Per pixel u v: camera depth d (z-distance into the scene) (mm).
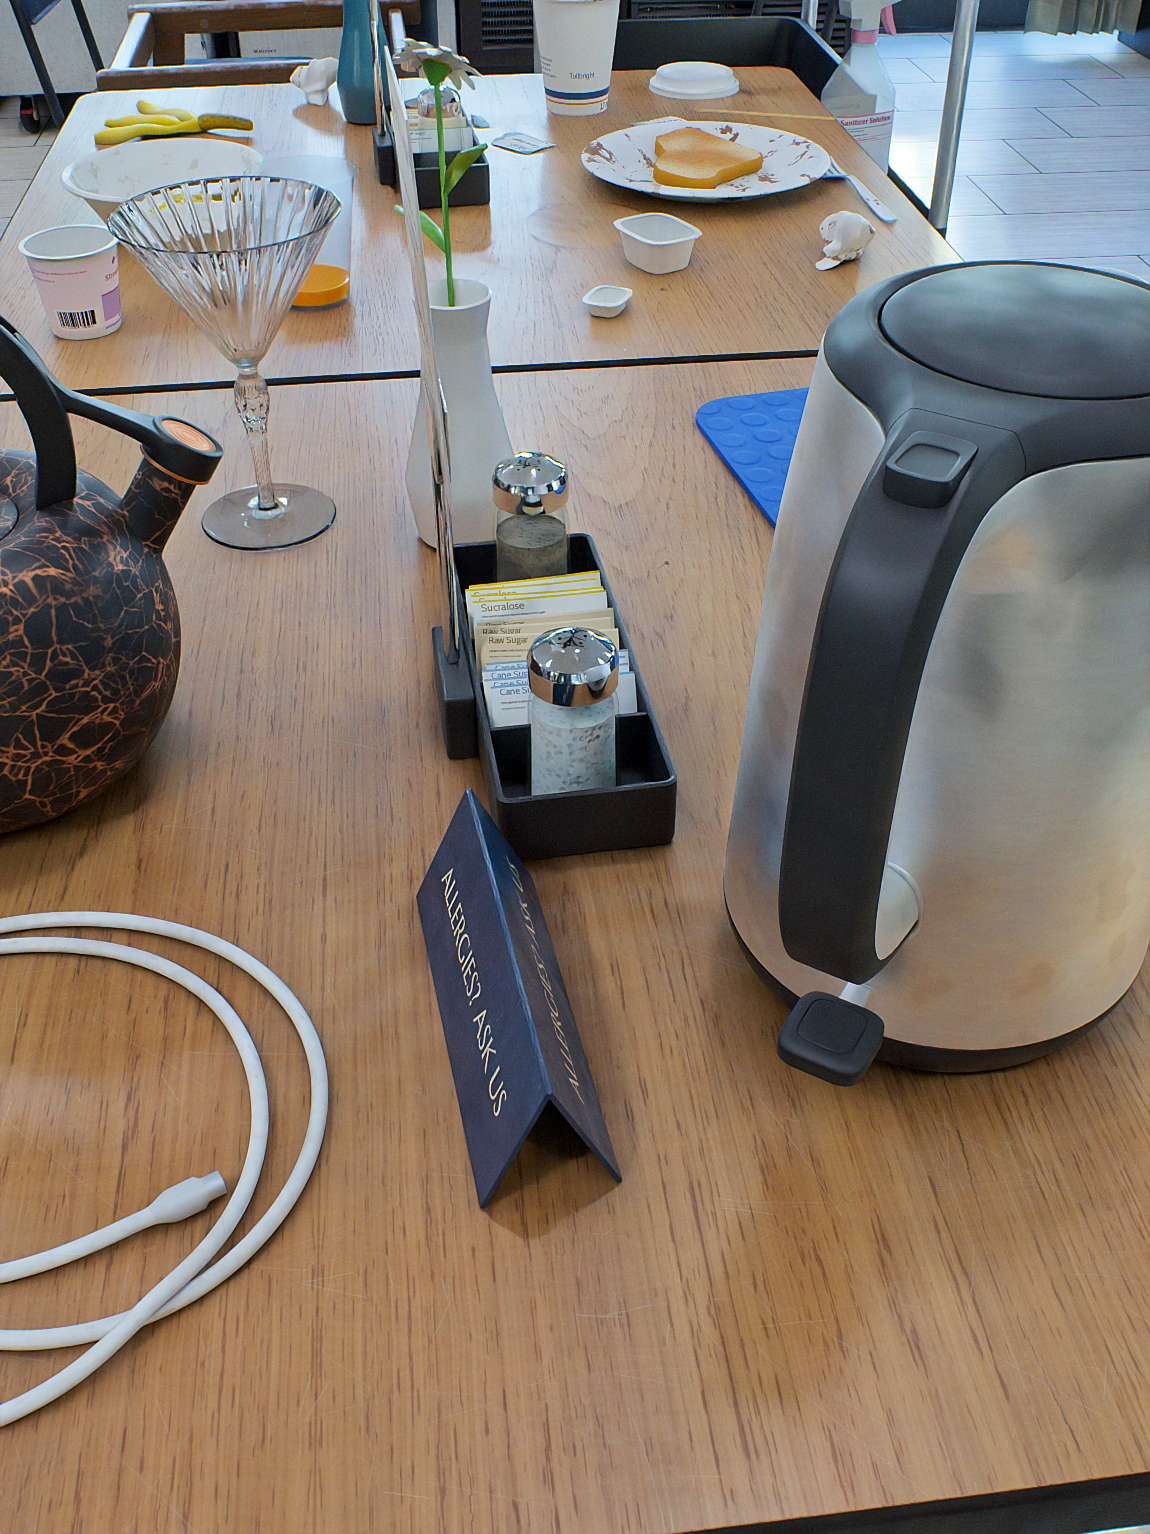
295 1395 434
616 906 594
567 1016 536
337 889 602
